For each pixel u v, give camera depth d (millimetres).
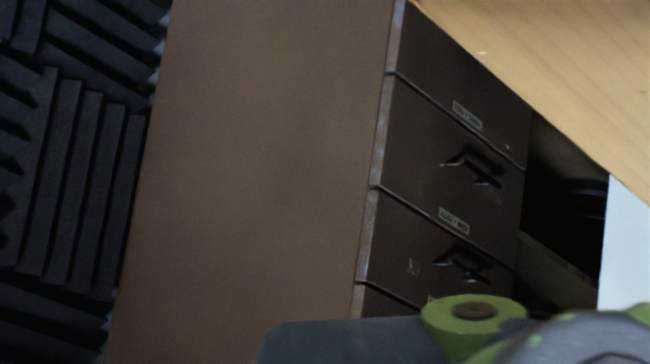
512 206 2295
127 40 2160
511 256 2286
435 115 2082
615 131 462
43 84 1988
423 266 2037
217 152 2110
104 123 2105
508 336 178
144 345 2066
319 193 1983
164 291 2079
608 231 610
